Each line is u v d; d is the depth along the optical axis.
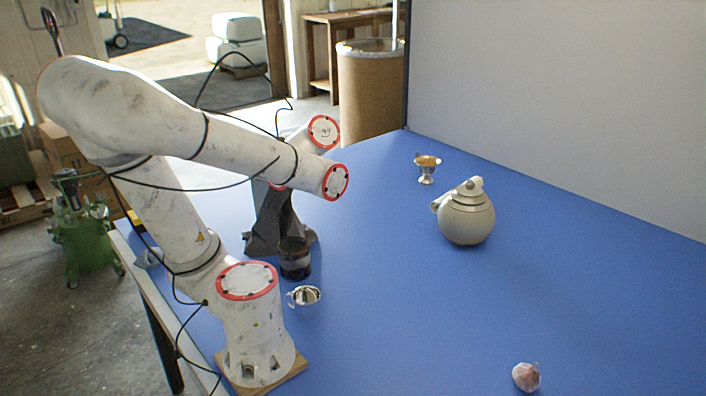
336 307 1.135
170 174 0.798
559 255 1.312
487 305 1.136
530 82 1.625
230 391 0.925
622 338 1.038
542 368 0.968
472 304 1.140
